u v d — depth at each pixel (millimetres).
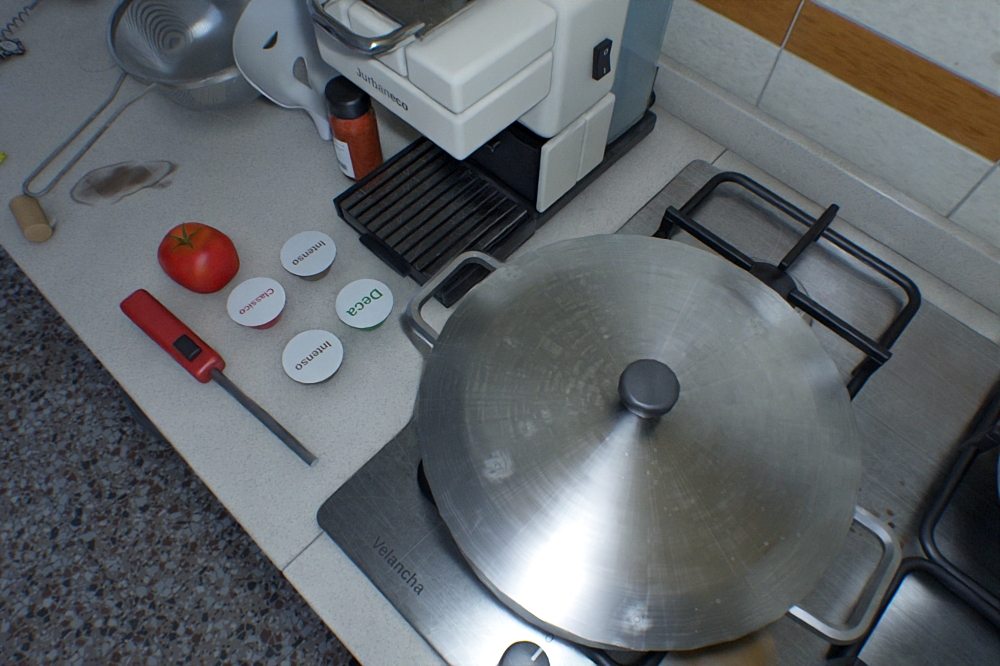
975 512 496
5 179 646
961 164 545
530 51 421
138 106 698
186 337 533
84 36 752
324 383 546
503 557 348
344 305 557
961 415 535
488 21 410
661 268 436
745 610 338
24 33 753
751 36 603
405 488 498
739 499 361
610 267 436
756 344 409
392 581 465
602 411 382
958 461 501
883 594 355
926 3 487
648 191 653
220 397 538
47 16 768
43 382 1518
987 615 448
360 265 604
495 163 595
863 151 599
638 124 654
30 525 1361
